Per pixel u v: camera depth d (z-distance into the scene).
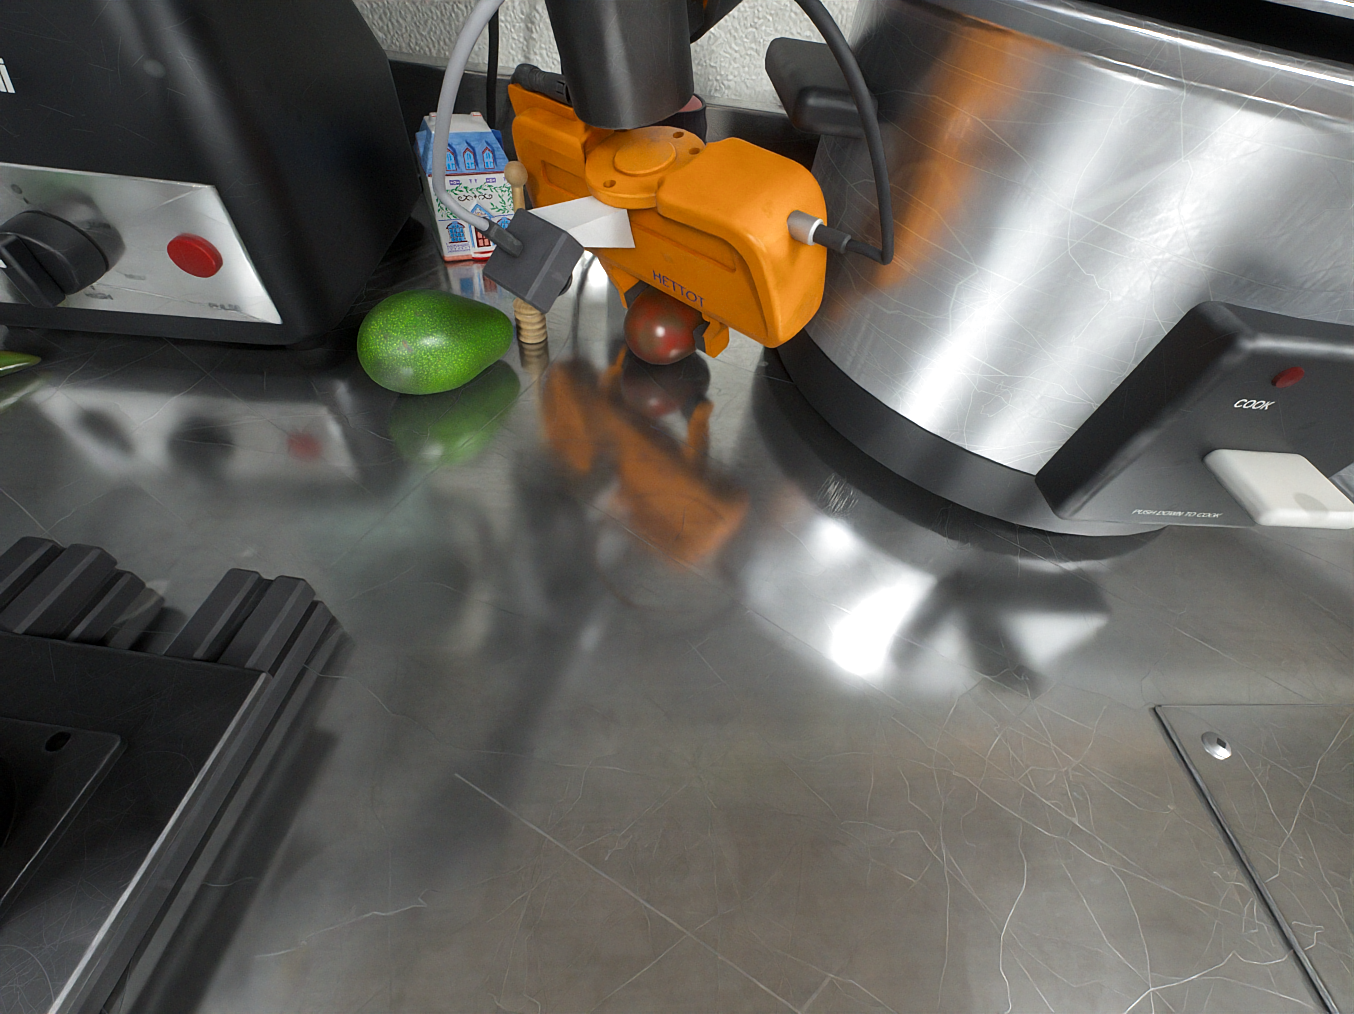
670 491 0.299
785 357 0.360
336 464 0.282
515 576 0.254
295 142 0.280
